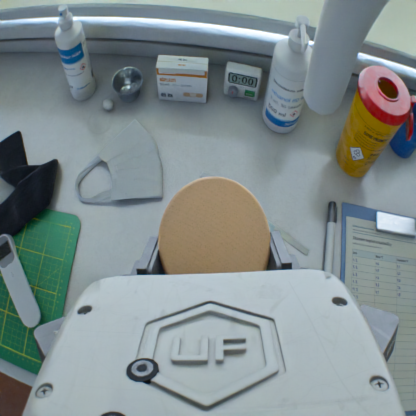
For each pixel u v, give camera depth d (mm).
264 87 706
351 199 602
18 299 456
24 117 647
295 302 102
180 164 616
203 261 176
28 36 660
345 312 96
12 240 496
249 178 610
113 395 68
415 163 647
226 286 113
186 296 108
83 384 71
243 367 78
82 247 537
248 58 702
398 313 505
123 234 552
